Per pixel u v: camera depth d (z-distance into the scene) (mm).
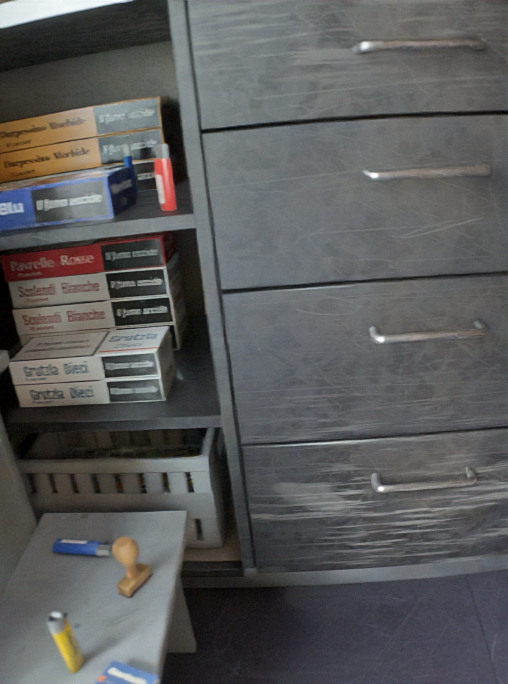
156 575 664
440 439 752
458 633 805
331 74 595
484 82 583
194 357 945
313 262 675
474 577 906
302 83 601
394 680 746
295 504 806
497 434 744
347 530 818
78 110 851
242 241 672
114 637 578
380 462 771
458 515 797
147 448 1182
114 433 1182
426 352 707
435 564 911
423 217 646
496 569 910
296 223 660
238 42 589
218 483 921
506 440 746
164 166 682
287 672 784
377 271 674
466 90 589
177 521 756
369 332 703
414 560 833
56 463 870
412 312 689
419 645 797
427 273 670
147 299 949
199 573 870
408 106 601
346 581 935
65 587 652
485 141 608
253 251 675
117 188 720
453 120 602
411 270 670
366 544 826
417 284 676
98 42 833
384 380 725
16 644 570
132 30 767
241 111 617
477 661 751
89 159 882
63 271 941
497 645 770
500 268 660
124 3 567
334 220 655
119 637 577
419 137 613
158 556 695
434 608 860
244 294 696
